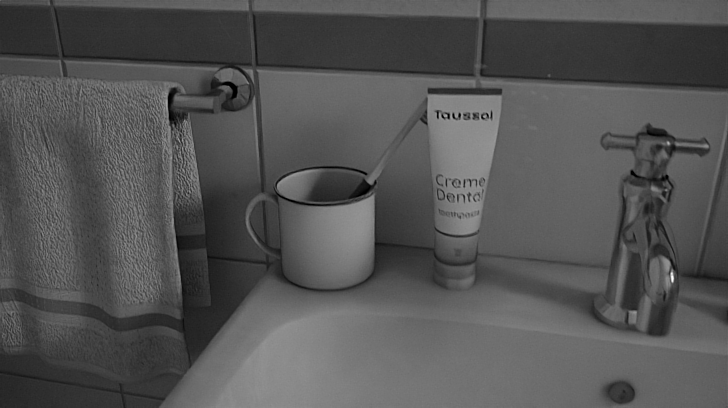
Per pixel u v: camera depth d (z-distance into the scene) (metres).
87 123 0.563
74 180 0.600
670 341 0.475
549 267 0.577
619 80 0.523
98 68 0.628
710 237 0.553
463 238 0.522
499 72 0.542
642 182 0.453
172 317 0.631
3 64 0.652
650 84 0.518
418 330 0.514
